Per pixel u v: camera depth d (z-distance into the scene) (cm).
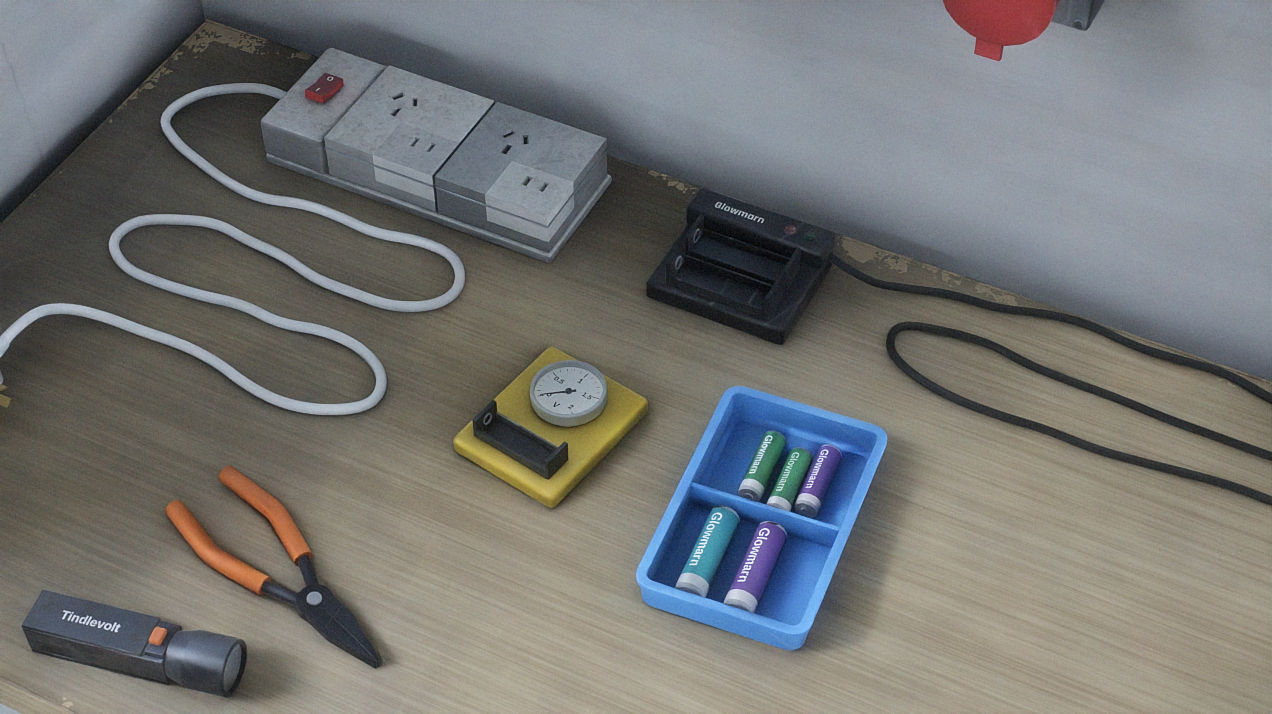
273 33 159.3
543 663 119.2
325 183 146.2
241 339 136.2
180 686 118.2
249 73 154.2
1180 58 122.4
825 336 136.2
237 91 151.0
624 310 137.8
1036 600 122.0
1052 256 137.8
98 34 150.0
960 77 131.1
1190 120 125.1
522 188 139.6
